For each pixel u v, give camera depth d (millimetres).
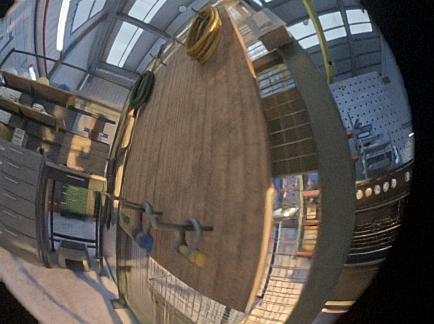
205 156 263
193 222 173
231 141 224
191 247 160
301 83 163
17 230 366
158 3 4025
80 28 2517
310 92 149
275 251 567
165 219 305
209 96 301
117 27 5008
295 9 2932
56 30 1417
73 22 1858
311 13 2136
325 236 90
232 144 221
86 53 4653
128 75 8190
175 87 463
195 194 255
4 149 425
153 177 405
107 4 2902
